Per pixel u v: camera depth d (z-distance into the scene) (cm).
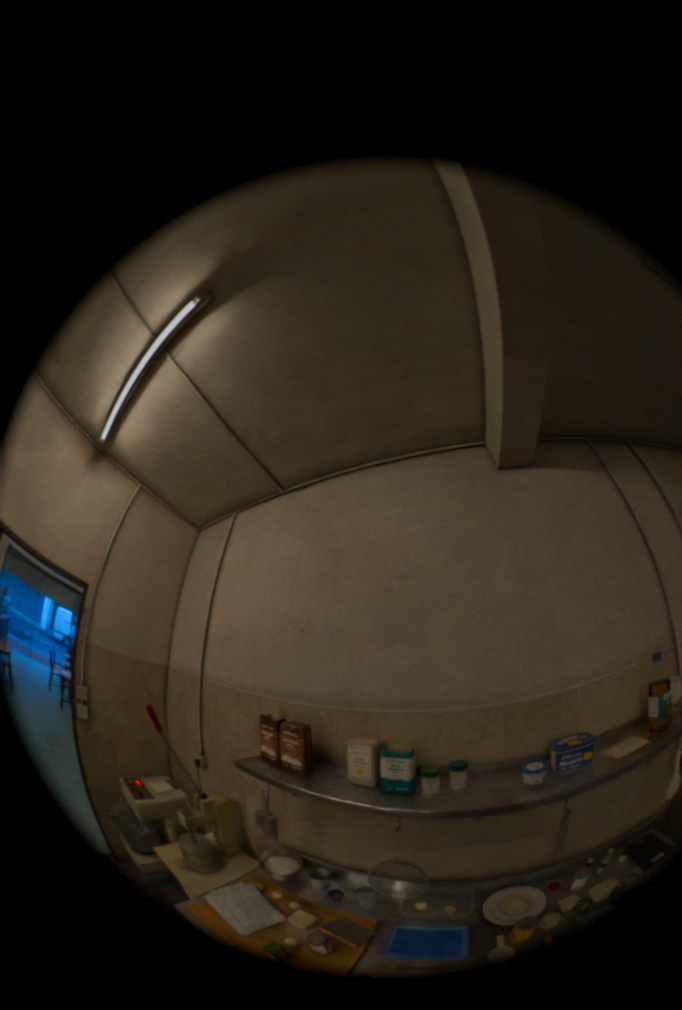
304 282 36.9
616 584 64.9
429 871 36.5
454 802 39.3
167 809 39.0
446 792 45.4
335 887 30.2
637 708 42.3
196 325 36.9
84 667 45.3
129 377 37.9
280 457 116.5
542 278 21.0
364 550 104.5
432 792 44.1
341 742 71.7
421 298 47.0
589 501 81.8
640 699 43.1
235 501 144.4
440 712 68.6
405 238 22.7
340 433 106.9
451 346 65.5
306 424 99.6
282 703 84.0
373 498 116.4
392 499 112.5
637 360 37.0
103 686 55.8
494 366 61.7
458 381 80.7
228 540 143.5
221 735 83.3
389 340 64.4
